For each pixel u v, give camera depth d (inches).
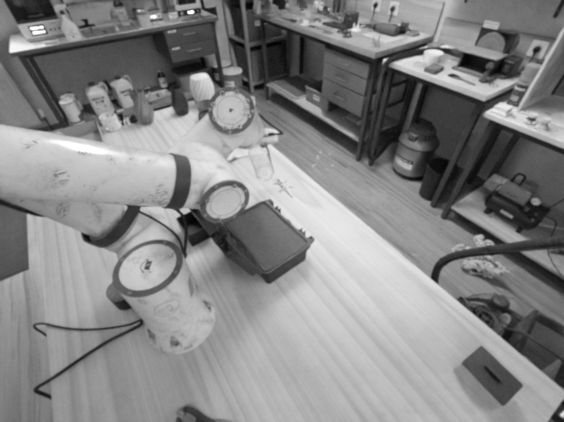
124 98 115.51
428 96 92.75
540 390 21.05
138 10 100.82
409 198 86.82
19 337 60.50
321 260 29.57
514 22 67.75
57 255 30.96
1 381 54.69
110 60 119.69
